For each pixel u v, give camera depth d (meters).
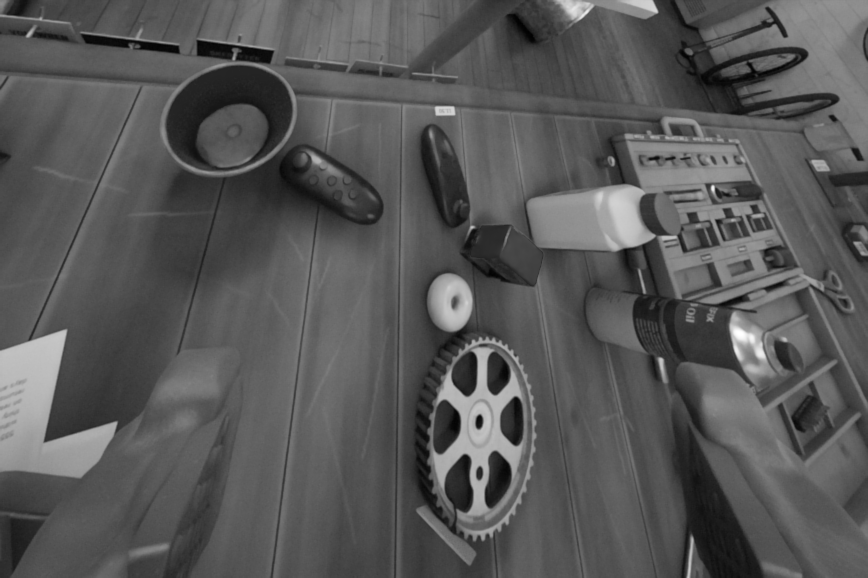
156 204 0.330
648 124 0.759
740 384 0.075
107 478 0.058
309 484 0.290
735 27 2.974
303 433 0.303
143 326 0.290
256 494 0.275
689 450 0.073
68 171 0.314
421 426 0.328
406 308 0.383
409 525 0.305
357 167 0.432
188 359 0.075
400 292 0.388
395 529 0.302
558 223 0.451
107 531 0.051
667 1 3.229
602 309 0.457
